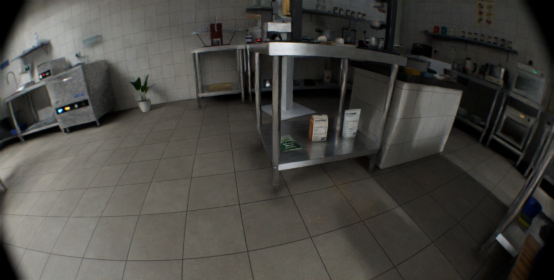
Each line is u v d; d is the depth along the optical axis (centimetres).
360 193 108.8
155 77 256.2
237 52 268.2
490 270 46.9
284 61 204.4
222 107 246.3
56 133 189.6
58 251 53.5
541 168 29.6
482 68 154.5
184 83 275.1
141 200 98.7
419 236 76.9
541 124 94.9
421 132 124.7
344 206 100.4
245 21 253.6
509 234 43.7
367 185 114.9
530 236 27.9
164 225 85.3
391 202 100.3
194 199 103.7
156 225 84.6
